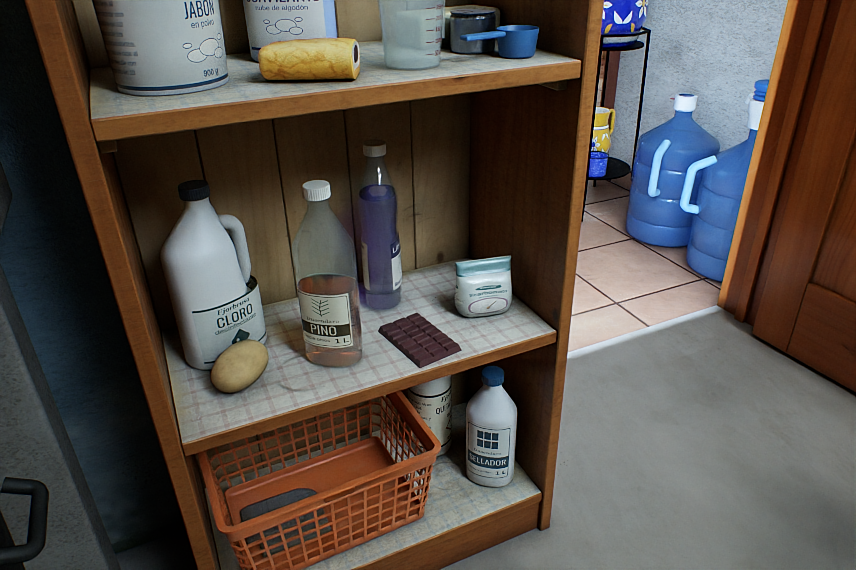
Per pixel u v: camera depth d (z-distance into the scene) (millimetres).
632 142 2627
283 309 1056
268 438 1157
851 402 1497
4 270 886
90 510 997
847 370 1514
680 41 2287
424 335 961
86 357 989
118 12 624
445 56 832
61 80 561
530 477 1184
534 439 1134
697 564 1130
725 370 1614
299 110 665
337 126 987
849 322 1481
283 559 1039
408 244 1138
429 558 1104
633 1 2115
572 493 1277
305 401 848
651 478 1306
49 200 871
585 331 1782
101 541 1021
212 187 946
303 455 1246
